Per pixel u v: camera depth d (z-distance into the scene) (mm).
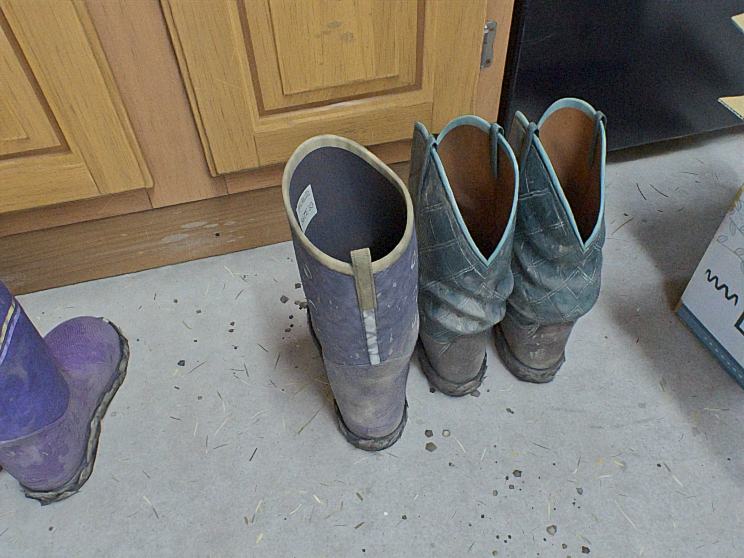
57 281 837
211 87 660
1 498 674
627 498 652
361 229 593
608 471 670
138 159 710
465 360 670
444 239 544
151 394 743
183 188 770
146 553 634
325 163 543
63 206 749
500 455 684
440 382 709
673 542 625
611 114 861
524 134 573
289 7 620
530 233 586
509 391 730
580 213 635
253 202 817
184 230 824
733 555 617
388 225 570
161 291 838
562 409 715
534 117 833
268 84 682
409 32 677
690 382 731
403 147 804
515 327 680
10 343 532
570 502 651
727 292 696
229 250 868
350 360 548
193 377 756
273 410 725
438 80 719
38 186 698
